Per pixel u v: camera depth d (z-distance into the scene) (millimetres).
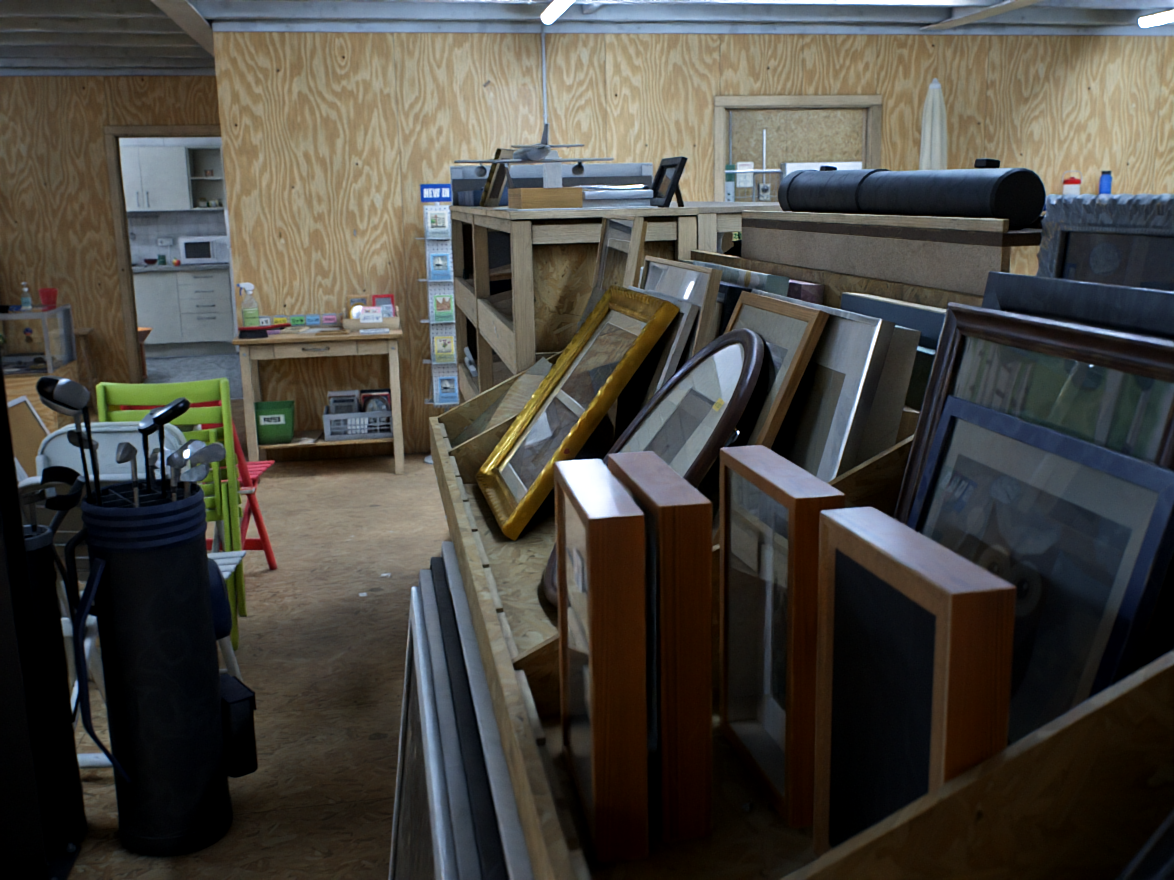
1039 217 1443
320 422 6859
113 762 2656
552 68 6702
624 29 6729
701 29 6811
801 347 1389
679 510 935
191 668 2695
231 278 11421
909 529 854
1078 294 1006
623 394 2020
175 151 11388
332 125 6539
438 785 1172
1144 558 817
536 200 2552
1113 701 738
